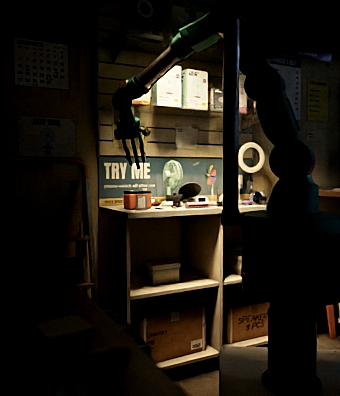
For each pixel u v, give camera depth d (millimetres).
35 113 2008
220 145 2511
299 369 1286
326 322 2703
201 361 2100
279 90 1333
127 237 1821
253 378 1393
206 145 2462
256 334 2272
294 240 1178
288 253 1184
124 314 1865
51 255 2077
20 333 639
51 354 565
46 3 2007
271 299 1217
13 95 1956
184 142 2386
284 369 1298
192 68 2390
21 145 1980
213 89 2234
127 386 479
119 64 2191
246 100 2355
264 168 2708
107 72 2149
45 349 581
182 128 2375
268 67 1329
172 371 2021
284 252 1189
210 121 2467
